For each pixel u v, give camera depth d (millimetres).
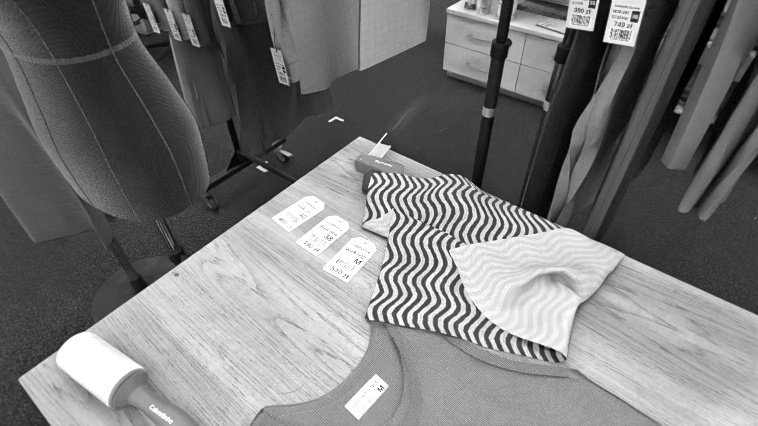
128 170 797
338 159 926
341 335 633
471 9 2672
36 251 1963
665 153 802
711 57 681
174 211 894
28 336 1661
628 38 707
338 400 565
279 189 2237
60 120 759
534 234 762
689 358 601
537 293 665
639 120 746
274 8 1079
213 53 1699
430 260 716
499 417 545
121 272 1859
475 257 712
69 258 1931
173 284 702
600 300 669
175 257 1140
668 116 1027
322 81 1296
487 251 726
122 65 737
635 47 767
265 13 1314
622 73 789
